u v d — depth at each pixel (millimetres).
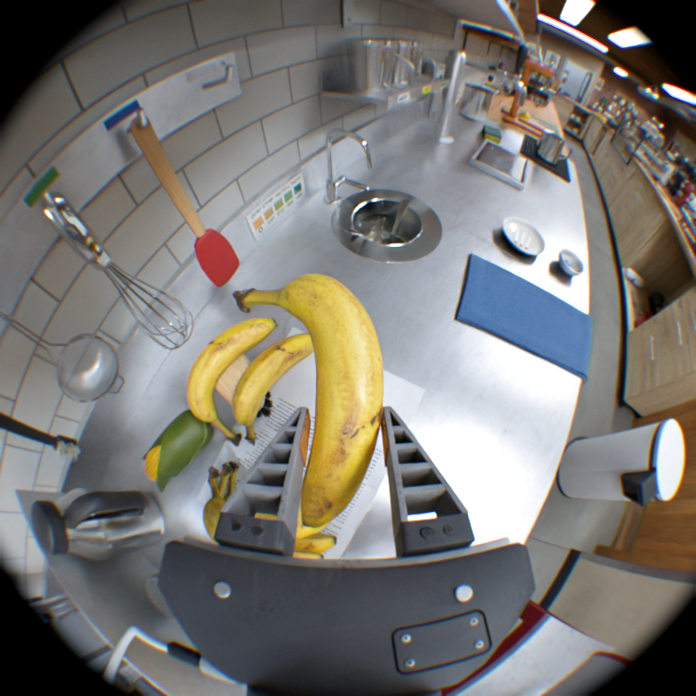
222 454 319
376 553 275
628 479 560
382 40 224
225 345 285
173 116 168
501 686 116
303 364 371
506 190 555
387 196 511
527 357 379
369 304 409
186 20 80
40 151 61
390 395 356
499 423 341
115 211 191
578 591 596
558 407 347
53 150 75
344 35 256
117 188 176
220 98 199
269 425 338
